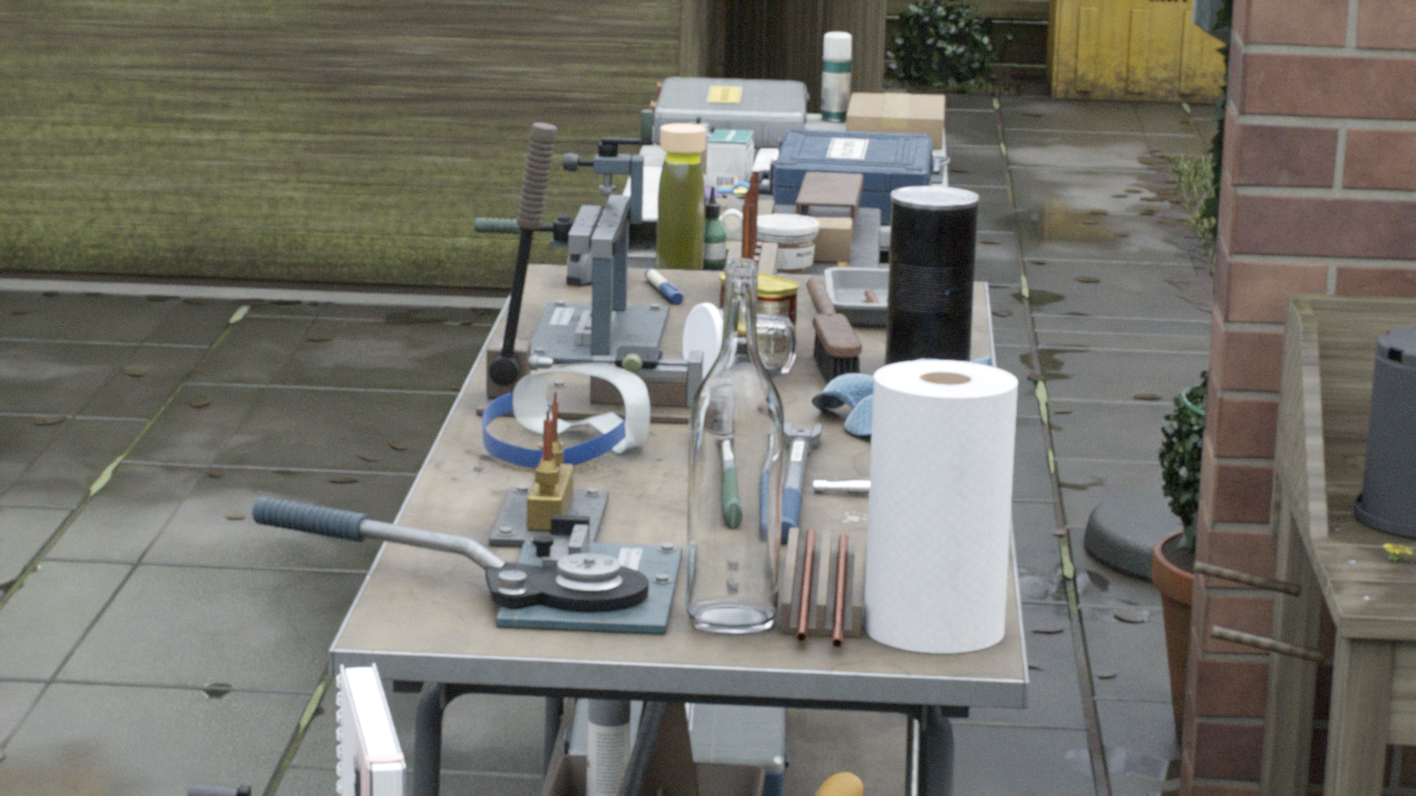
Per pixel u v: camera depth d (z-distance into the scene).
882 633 2.857
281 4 7.557
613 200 3.940
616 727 3.725
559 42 7.540
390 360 7.153
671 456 3.407
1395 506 3.203
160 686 5.168
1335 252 3.485
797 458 3.335
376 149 7.634
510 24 7.536
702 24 7.496
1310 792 3.648
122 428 6.579
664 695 2.928
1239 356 3.522
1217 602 3.597
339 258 7.707
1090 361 7.301
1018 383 7.097
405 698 5.140
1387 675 2.990
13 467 6.294
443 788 4.783
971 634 2.841
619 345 3.820
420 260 7.696
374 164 7.643
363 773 2.062
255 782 4.784
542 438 3.461
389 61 7.576
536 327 3.927
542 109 7.584
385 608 2.917
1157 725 5.107
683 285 4.158
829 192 4.698
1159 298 7.907
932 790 2.932
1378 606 2.993
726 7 8.279
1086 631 5.528
